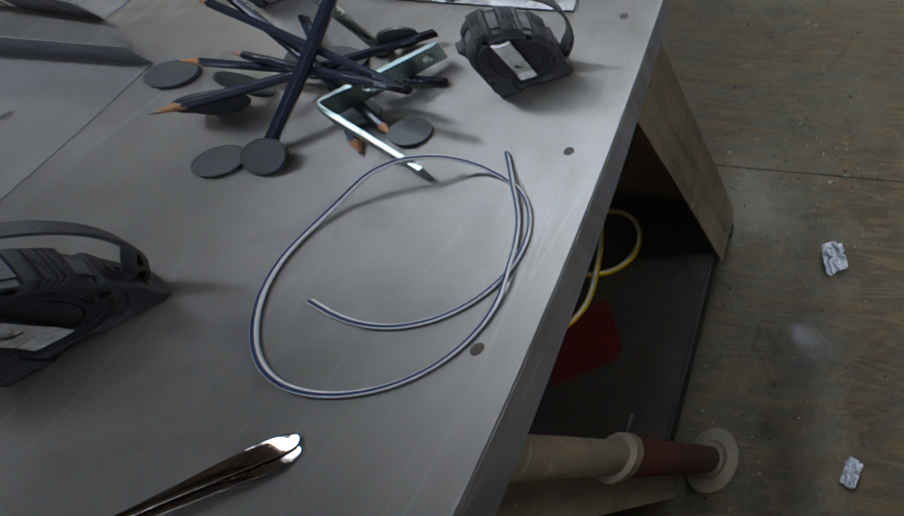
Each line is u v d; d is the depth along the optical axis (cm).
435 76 53.2
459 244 44.7
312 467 37.7
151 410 39.8
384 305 42.5
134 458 38.5
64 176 48.1
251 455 37.3
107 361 41.4
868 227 152.7
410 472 37.2
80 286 39.7
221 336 41.8
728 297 142.9
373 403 39.3
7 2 55.6
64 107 51.1
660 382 118.5
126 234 45.7
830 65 183.0
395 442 38.1
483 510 38.8
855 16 194.3
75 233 38.7
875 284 144.3
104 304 40.9
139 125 50.3
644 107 82.5
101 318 41.3
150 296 42.5
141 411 39.8
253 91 49.4
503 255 44.2
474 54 47.3
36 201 47.1
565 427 114.9
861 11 195.5
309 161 48.6
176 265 44.4
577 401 117.1
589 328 123.8
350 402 39.4
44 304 39.1
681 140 99.7
